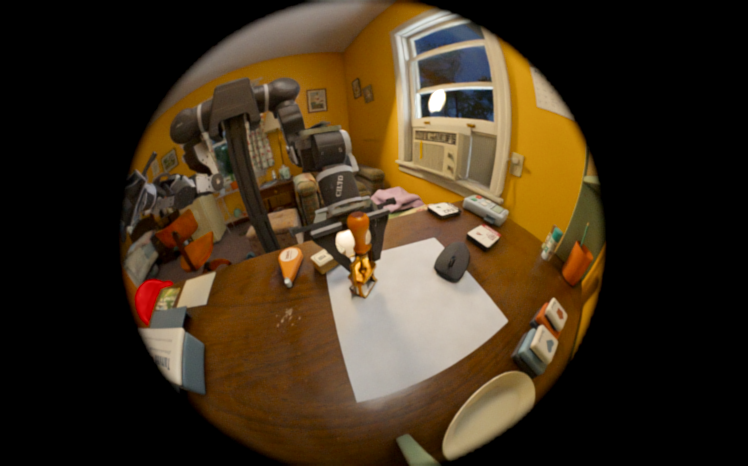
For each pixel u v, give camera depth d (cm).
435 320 20.4
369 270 24.2
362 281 22.6
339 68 150.5
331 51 124.0
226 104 20.0
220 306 22.2
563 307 12.2
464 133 71.8
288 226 122.9
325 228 21.0
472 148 74.1
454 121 74.7
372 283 27.5
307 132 19.5
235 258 149.6
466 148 73.6
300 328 20.7
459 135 66.5
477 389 10.0
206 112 17.7
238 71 88.7
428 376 13.7
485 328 17.2
